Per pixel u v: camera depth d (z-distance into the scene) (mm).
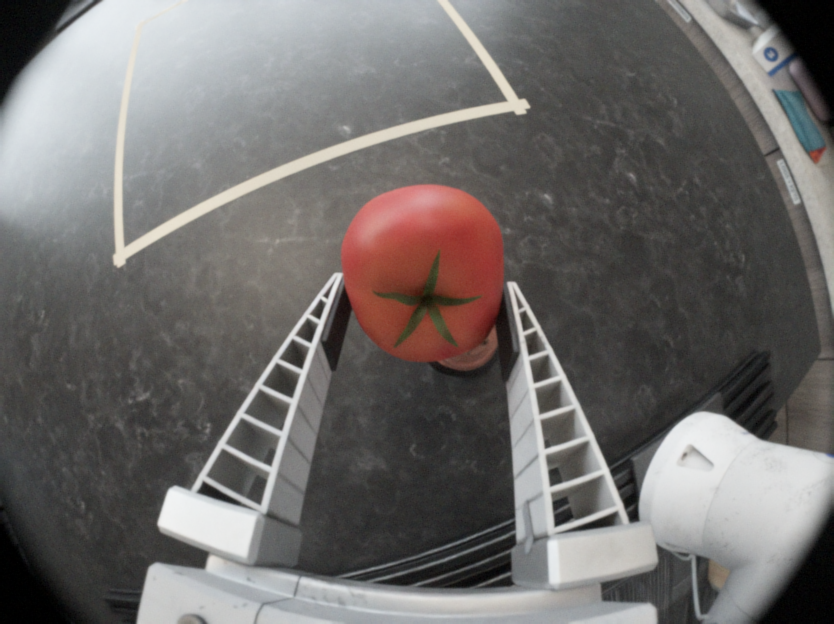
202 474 63
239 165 281
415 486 261
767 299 303
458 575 225
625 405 277
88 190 270
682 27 404
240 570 50
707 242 302
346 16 308
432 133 294
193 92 288
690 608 163
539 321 280
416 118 295
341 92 295
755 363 263
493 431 269
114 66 290
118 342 257
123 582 223
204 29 301
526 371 88
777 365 295
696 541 167
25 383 240
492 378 273
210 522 53
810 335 307
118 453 245
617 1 349
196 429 255
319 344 97
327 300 108
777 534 96
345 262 99
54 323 252
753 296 301
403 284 91
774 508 108
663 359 284
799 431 404
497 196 290
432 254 85
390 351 107
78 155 274
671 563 1077
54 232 262
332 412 264
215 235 273
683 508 185
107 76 288
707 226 305
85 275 261
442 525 258
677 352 286
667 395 280
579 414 77
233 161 281
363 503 257
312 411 92
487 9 321
